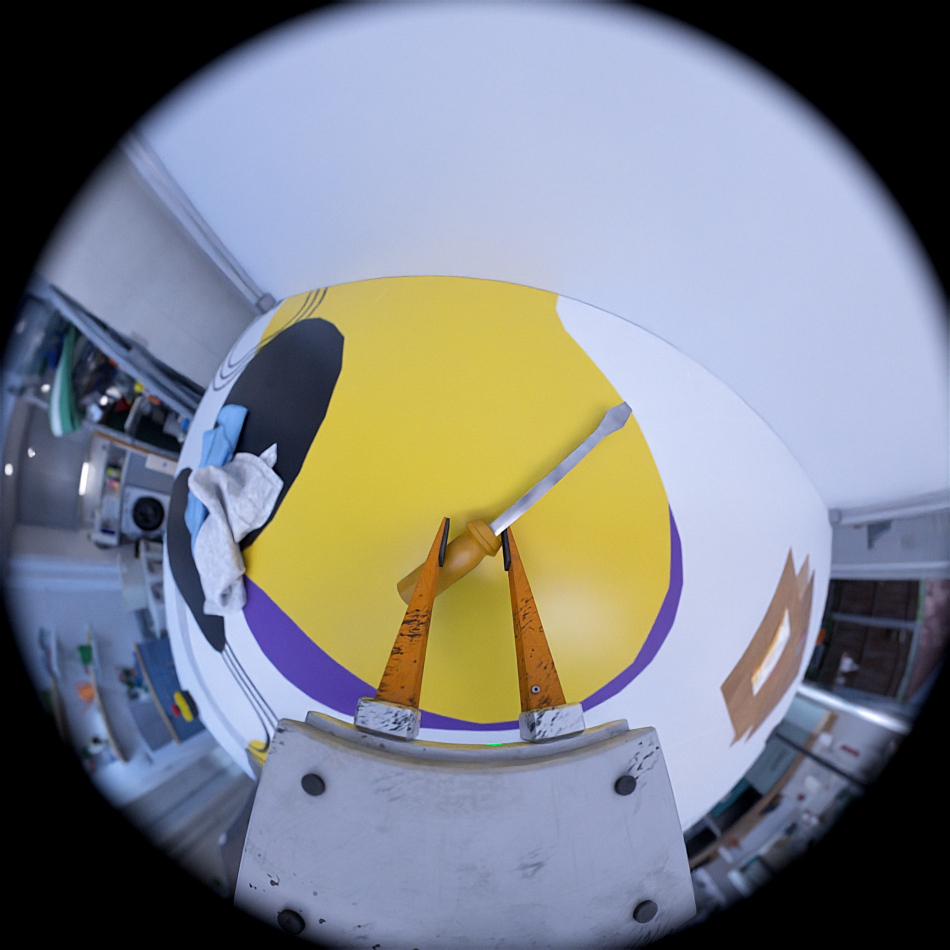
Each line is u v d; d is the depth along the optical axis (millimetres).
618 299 166
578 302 193
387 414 163
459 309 191
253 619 122
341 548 140
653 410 158
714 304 98
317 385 177
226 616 118
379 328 191
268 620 123
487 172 71
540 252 150
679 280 104
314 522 145
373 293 213
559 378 166
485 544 115
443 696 112
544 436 154
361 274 217
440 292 202
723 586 115
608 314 188
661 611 119
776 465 137
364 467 154
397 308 198
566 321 183
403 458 154
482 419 159
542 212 103
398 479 151
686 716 78
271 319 240
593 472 147
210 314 178
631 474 146
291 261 167
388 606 130
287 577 134
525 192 86
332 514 147
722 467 143
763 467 139
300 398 176
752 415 156
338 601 131
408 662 54
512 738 97
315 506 148
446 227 140
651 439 152
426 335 183
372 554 139
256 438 169
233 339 291
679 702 87
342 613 129
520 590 88
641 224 75
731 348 123
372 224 132
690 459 146
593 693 106
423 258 187
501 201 101
